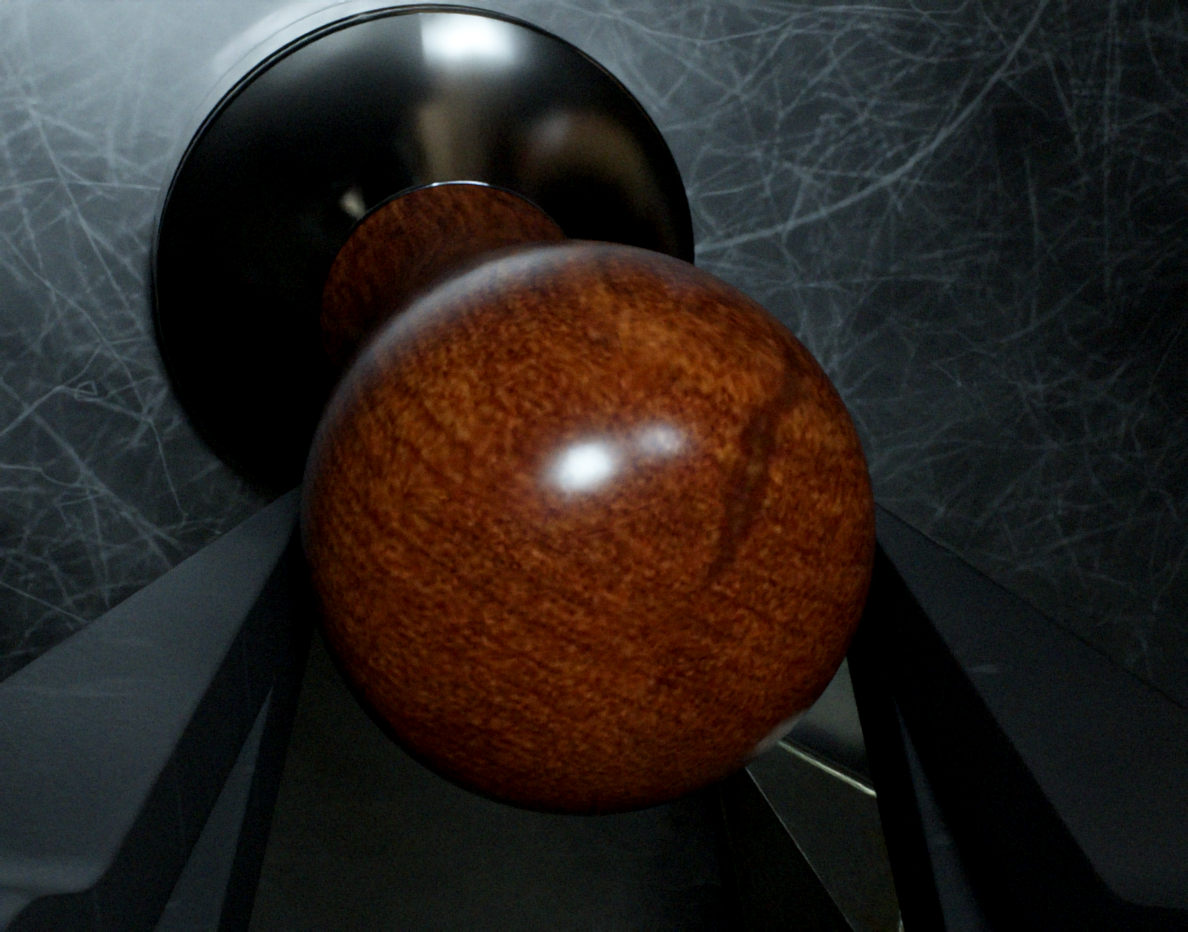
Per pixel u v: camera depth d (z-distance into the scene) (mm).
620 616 118
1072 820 106
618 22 198
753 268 214
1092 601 246
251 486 208
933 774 134
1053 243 223
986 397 229
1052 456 235
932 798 133
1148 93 219
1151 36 216
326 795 227
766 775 226
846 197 214
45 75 185
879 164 213
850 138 211
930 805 133
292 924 233
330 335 178
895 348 223
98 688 115
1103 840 104
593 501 116
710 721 123
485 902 240
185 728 111
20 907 85
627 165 191
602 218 189
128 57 187
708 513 117
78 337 197
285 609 138
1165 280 229
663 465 116
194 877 127
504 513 116
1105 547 243
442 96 181
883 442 228
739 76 204
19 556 204
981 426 231
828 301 218
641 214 193
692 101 204
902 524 144
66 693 114
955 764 124
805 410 123
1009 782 114
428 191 176
